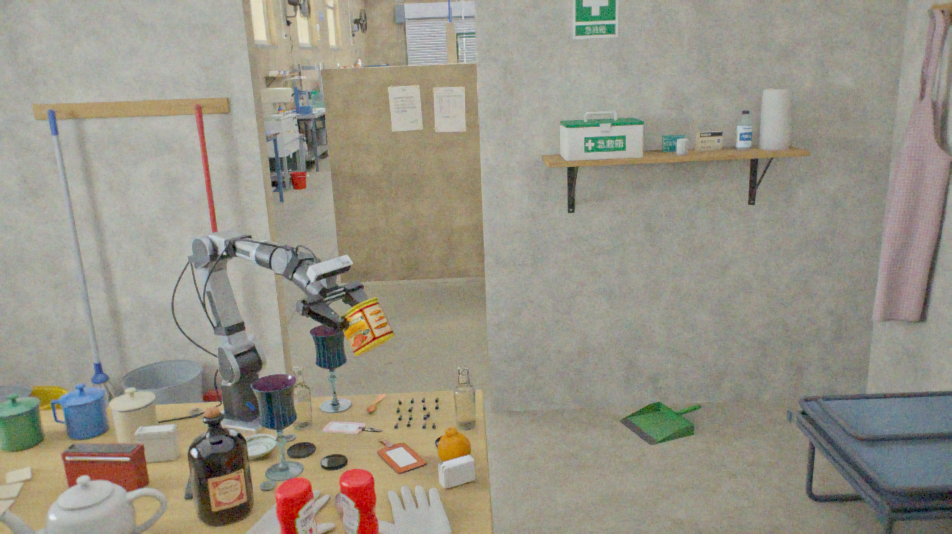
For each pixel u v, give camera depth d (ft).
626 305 11.047
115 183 10.401
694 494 9.154
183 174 10.390
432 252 18.217
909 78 10.069
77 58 9.961
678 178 10.569
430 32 79.126
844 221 10.791
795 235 10.828
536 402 11.422
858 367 11.393
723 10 9.993
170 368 10.950
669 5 9.960
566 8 9.937
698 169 10.542
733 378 11.394
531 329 11.110
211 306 5.883
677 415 10.842
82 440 5.856
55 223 10.528
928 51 9.393
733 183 10.607
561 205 10.630
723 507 8.879
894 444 7.731
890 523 7.184
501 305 11.001
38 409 5.824
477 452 5.426
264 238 10.653
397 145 17.521
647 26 10.022
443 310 16.088
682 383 11.396
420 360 13.497
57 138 9.963
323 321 4.934
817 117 10.393
